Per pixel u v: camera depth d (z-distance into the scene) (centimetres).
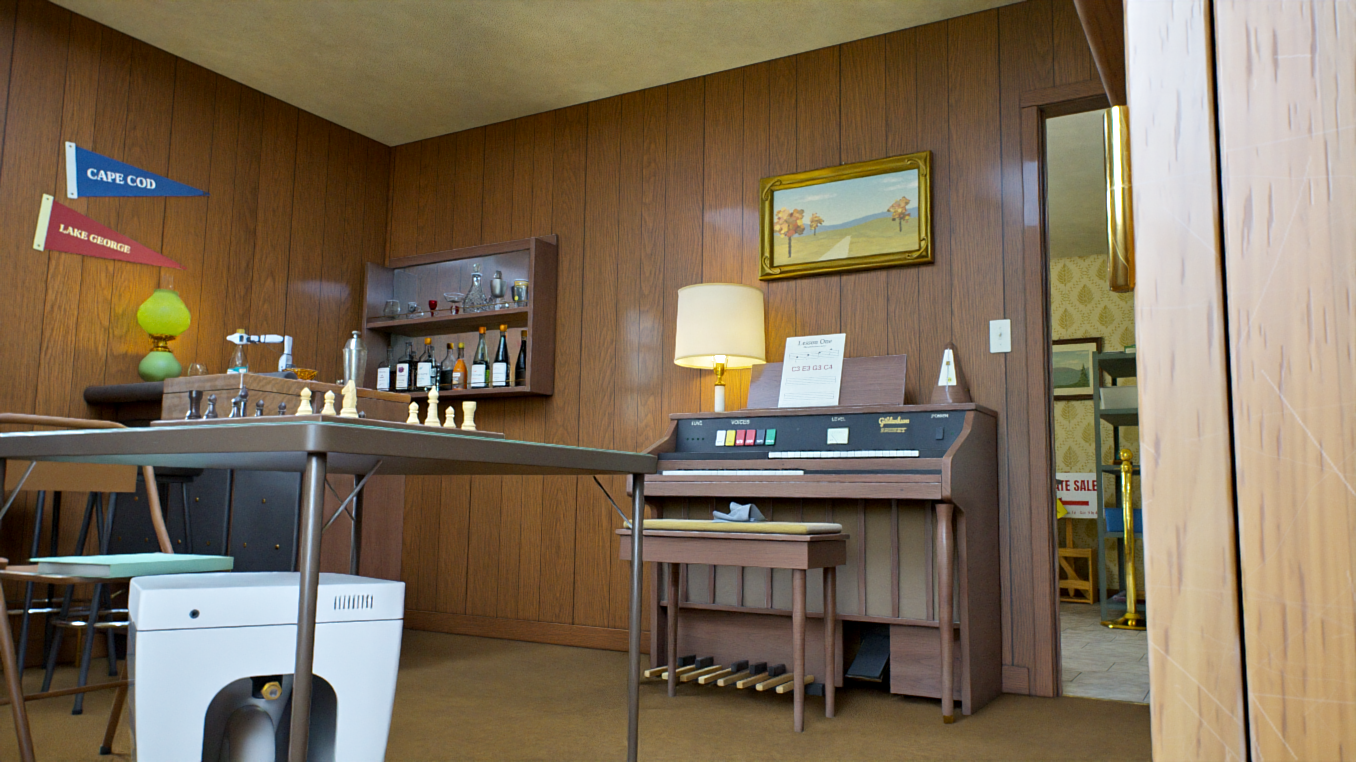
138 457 154.7
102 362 382.1
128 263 392.7
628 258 433.0
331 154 482.7
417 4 368.4
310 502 128.4
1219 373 21.8
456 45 400.8
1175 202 22.7
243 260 437.7
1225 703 21.1
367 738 156.0
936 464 306.8
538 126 467.4
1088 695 332.8
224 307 428.5
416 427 148.0
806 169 394.5
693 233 417.7
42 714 278.5
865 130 383.7
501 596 447.2
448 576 464.2
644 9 369.0
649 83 433.5
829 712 290.2
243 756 160.9
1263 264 20.7
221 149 430.8
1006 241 351.9
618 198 439.3
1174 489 22.0
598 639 417.4
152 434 142.9
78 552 306.3
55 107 371.5
